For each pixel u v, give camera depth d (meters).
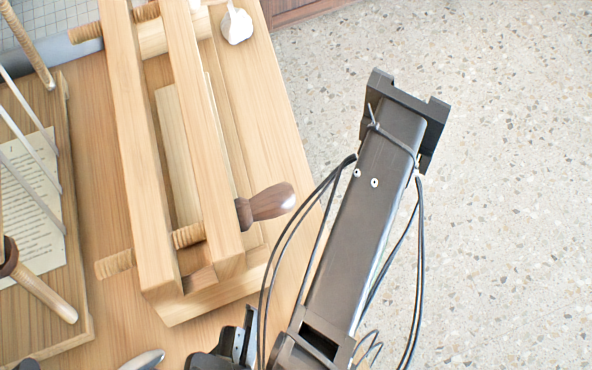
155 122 0.891
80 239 0.827
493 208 1.782
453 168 1.843
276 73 0.937
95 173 0.870
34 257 0.778
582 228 1.745
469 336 1.623
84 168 0.875
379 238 0.460
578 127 1.891
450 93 1.962
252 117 0.903
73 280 0.766
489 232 1.749
